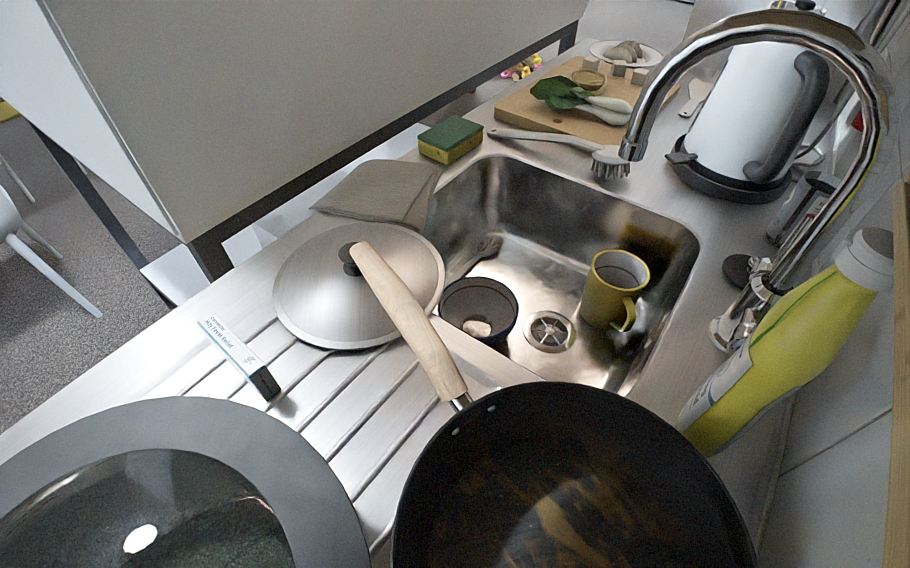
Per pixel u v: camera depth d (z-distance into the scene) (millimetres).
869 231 215
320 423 384
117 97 471
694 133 612
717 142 575
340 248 464
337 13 654
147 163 532
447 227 683
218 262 709
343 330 434
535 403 333
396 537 246
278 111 653
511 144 701
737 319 408
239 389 405
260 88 611
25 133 2666
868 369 285
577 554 307
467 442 330
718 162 584
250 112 617
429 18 821
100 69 444
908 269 169
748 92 520
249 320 462
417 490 290
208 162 600
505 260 732
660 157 678
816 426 316
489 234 771
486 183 713
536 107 748
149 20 460
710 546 272
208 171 606
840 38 245
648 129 360
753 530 309
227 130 601
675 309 468
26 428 372
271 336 448
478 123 749
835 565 215
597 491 337
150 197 566
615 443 335
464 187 676
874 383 270
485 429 335
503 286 614
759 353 264
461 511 328
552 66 927
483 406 313
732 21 276
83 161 743
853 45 243
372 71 769
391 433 378
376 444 371
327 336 433
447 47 905
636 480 333
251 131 632
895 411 134
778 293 401
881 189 417
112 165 599
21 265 1819
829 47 250
